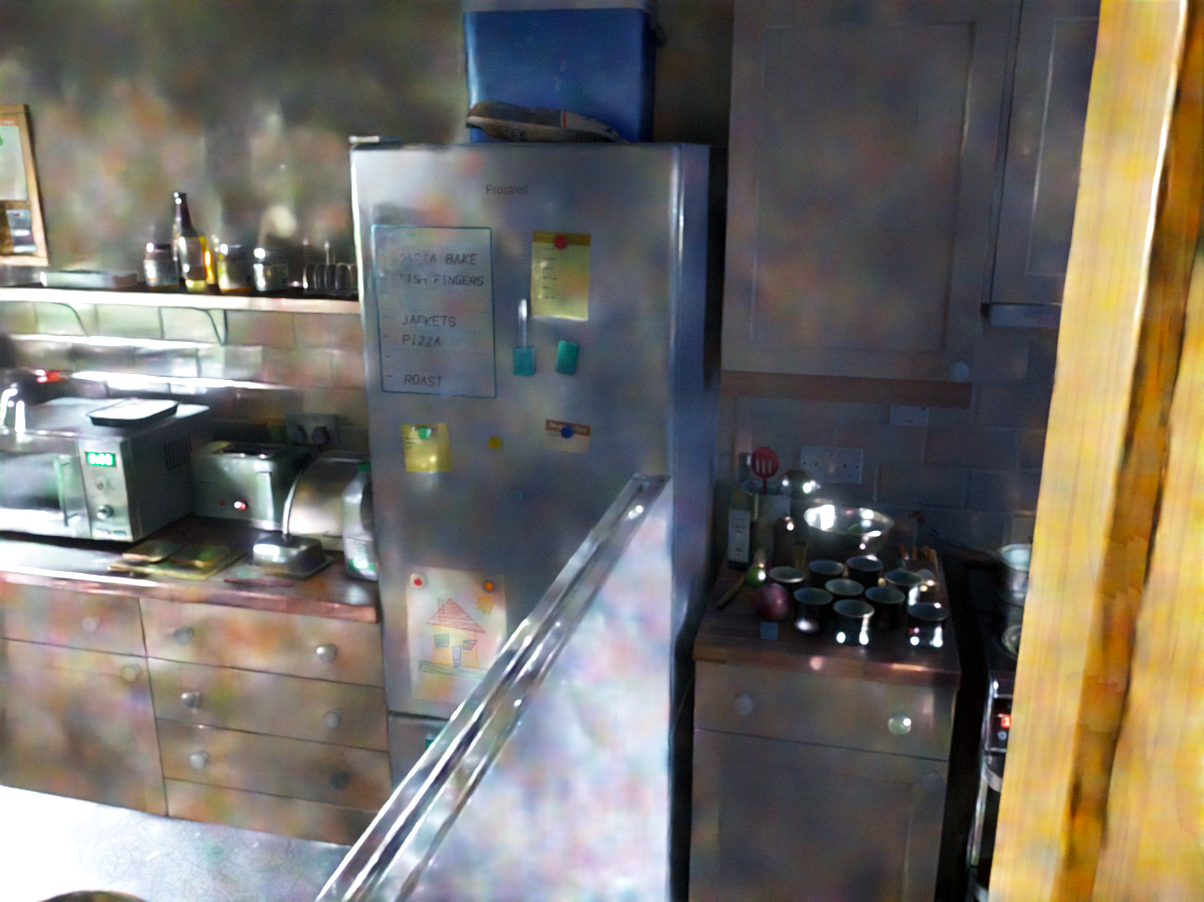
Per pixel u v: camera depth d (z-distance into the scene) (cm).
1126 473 28.9
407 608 206.6
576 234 177.5
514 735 67.3
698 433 215.6
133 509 247.5
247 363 275.3
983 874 199.0
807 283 204.9
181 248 253.0
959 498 240.0
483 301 184.8
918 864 204.7
